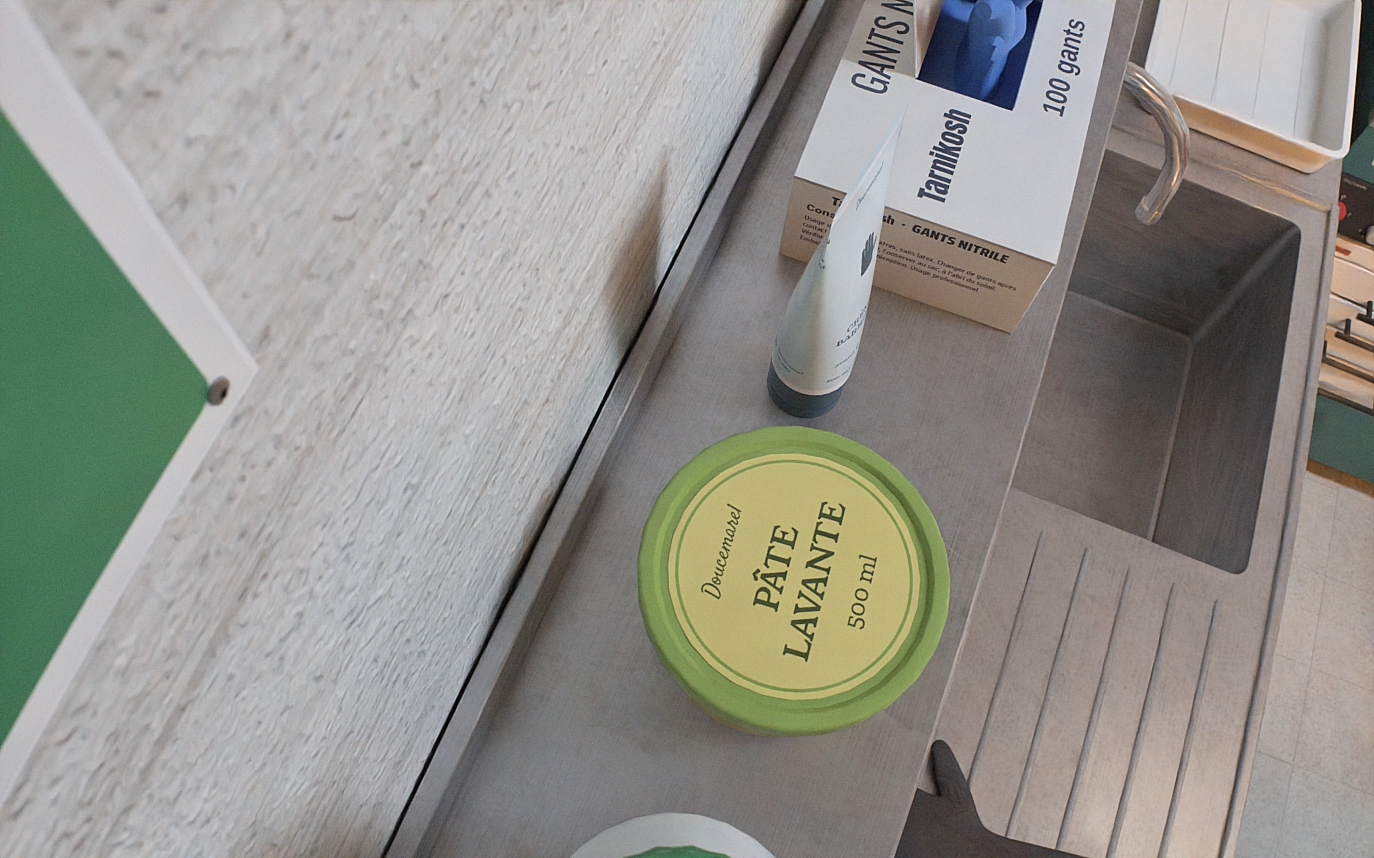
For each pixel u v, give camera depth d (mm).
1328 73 1393
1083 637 1059
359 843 341
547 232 300
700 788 414
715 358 494
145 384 143
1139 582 1085
